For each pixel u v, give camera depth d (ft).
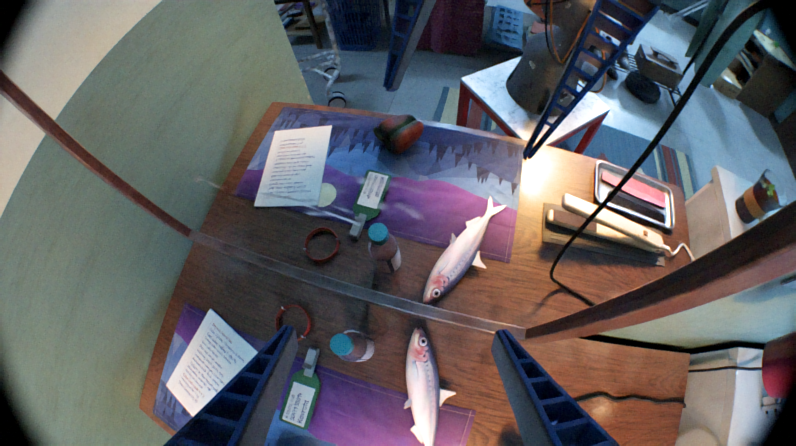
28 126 0.681
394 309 1.412
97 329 1.211
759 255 0.219
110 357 1.296
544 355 1.499
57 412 0.832
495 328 1.312
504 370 0.330
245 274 1.856
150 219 1.586
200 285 1.846
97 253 1.211
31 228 0.781
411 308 1.388
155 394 1.519
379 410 1.460
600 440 0.193
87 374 1.099
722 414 0.875
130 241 1.448
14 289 0.688
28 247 0.769
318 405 1.488
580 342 1.499
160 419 1.441
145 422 1.535
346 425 1.433
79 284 1.092
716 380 1.035
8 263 0.660
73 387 0.980
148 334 1.638
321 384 1.539
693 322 0.926
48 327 0.872
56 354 0.902
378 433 1.404
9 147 0.609
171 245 1.803
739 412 0.792
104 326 1.266
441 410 1.434
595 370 1.416
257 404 0.241
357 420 1.442
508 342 0.350
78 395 1.005
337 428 1.427
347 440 1.395
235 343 1.656
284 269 1.519
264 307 1.755
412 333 1.631
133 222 1.454
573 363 1.455
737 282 0.276
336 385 1.533
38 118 0.614
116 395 1.305
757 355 0.893
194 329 1.711
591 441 0.203
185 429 0.188
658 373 1.324
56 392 0.857
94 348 1.177
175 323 1.738
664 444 1.108
